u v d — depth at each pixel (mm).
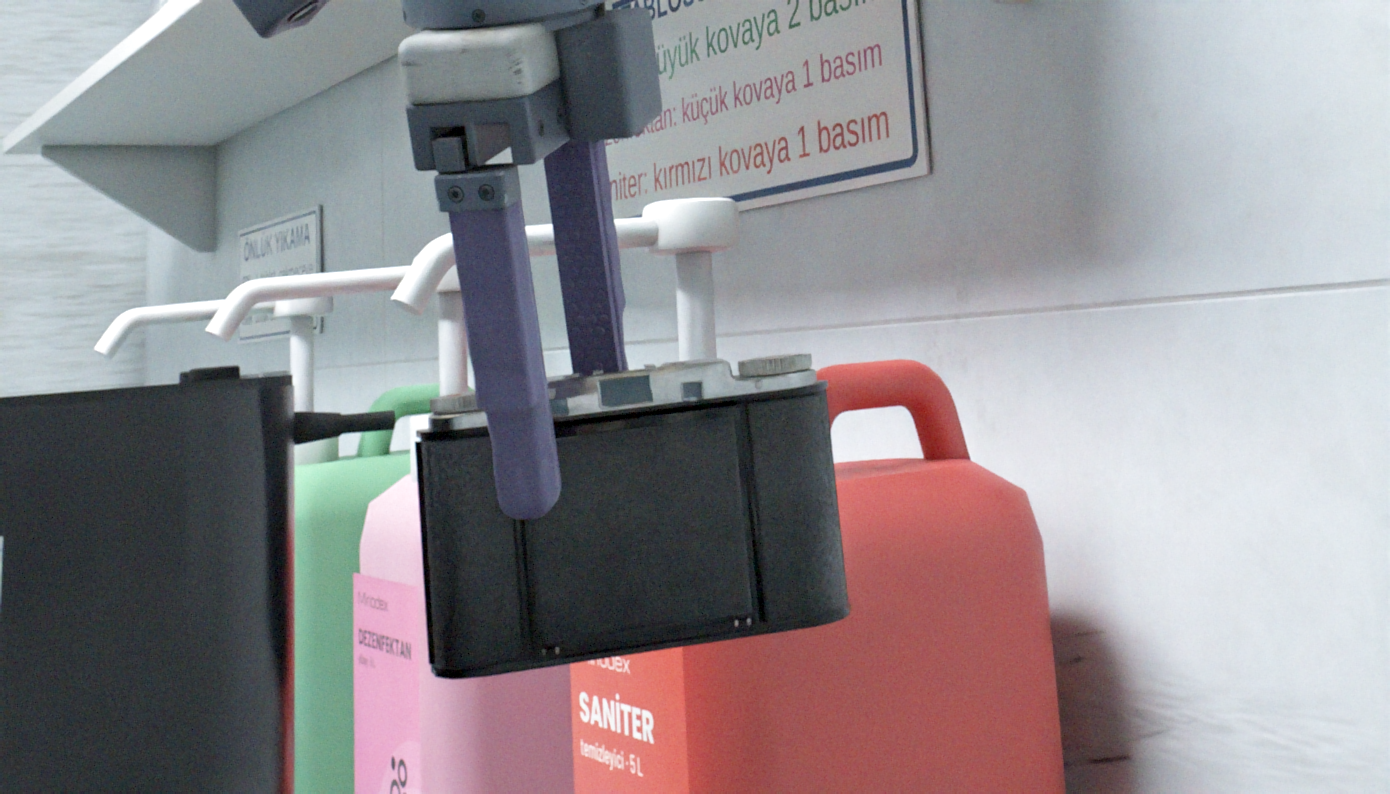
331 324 1687
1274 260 700
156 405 462
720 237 720
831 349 962
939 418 779
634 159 1163
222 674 457
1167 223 751
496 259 493
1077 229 799
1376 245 658
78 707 441
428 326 1472
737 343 1046
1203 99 737
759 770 635
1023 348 826
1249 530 703
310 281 909
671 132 1122
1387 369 651
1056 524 800
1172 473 740
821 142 974
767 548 536
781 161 1008
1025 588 720
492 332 497
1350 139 671
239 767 456
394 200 1559
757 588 534
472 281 496
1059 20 817
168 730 448
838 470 757
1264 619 694
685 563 525
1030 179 828
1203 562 723
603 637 518
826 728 653
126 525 454
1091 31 798
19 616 440
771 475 540
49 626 442
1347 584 661
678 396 540
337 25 1415
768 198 1018
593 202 564
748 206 1036
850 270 950
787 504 540
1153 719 742
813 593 537
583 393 536
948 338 875
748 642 643
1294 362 688
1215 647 715
